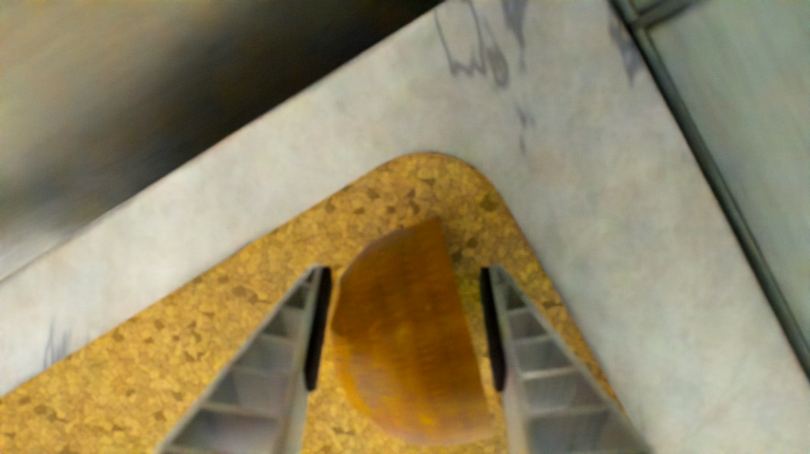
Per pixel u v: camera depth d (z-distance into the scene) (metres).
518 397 0.100
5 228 0.242
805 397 0.179
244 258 0.166
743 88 0.133
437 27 0.162
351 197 0.164
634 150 0.167
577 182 0.168
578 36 0.163
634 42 0.170
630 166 0.168
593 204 0.169
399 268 0.121
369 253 0.131
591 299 0.173
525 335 0.125
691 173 0.168
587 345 0.171
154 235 0.169
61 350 0.174
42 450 0.174
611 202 0.169
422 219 0.165
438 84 0.164
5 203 0.211
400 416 0.119
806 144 0.123
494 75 0.164
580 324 0.174
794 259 0.153
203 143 0.312
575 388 0.108
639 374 0.177
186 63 0.184
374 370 0.118
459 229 0.166
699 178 0.169
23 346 0.174
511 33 0.162
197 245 0.170
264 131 0.165
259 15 0.182
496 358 0.112
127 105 0.189
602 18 0.162
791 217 0.144
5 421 0.172
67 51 0.132
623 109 0.166
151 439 0.174
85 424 0.173
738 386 0.178
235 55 0.205
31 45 0.121
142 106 0.199
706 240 0.171
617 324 0.175
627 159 0.168
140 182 0.313
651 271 0.172
